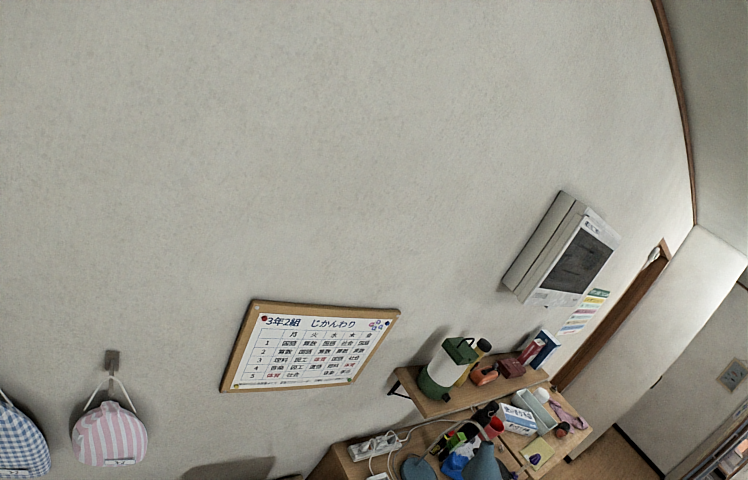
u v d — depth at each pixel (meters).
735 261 2.073
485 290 0.949
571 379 2.986
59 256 0.372
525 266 0.906
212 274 0.512
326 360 0.752
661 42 0.735
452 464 1.196
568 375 3.019
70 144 0.317
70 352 0.449
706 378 3.106
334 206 0.552
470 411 1.573
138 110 0.340
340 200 0.551
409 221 0.651
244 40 0.356
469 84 0.537
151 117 0.352
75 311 0.422
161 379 0.576
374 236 0.630
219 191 0.447
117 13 0.273
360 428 1.108
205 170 0.421
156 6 0.290
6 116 0.261
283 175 0.480
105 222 0.386
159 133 0.367
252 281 0.556
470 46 0.496
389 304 0.767
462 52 0.496
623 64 0.703
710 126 0.984
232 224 0.483
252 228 0.503
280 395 0.778
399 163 0.564
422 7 0.427
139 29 0.294
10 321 0.370
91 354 0.472
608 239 0.977
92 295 0.425
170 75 0.338
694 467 2.533
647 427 3.525
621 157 0.948
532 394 1.926
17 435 0.390
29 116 0.276
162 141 0.374
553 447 1.571
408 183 0.597
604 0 0.560
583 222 0.804
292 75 0.407
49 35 0.247
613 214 1.155
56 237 0.359
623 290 1.976
